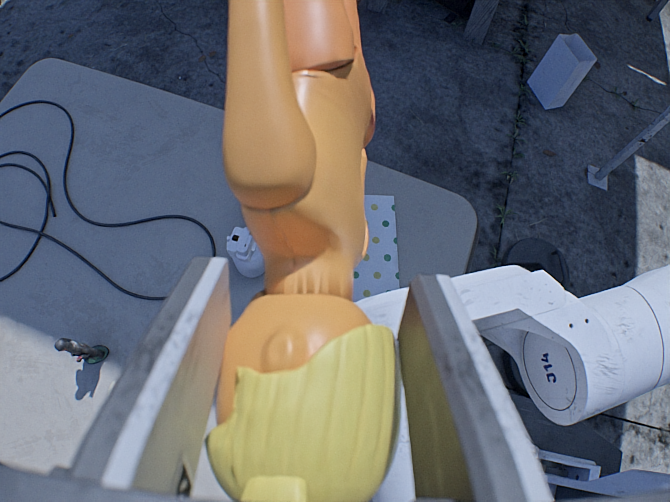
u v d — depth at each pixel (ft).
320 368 0.271
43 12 5.290
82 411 1.433
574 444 3.196
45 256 1.633
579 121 5.181
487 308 0.621
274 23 0.276
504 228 4.507
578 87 5.417
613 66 5.680
